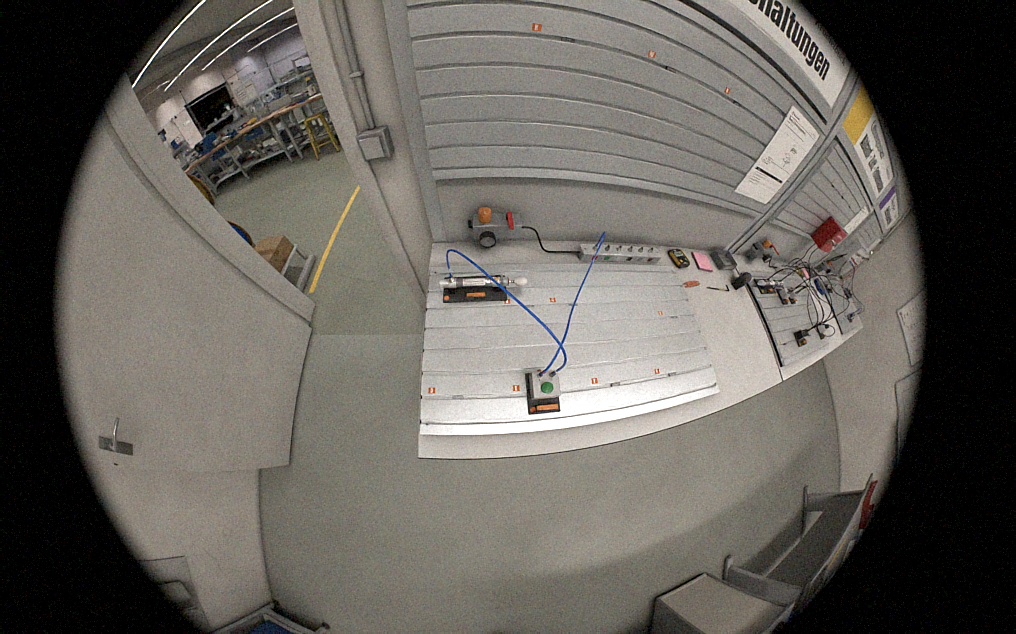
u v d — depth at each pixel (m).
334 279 1.541
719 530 0.661
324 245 1.718
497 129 0.352
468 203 0.525
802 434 0.802
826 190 0.253
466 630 0.521
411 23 0.178
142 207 0.229
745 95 0.187
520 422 0.408
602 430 0.411
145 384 0.261
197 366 0.511
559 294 0.541
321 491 0.879
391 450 1.027
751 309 0.542
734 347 0.481
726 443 0.938
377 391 1.175
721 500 0.762
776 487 0.674
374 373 1.223
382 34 0.218
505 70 0.256
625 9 0.141
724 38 0.115
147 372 0.279
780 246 0.578
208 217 0.568
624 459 0.985
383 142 0.386
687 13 0.109
